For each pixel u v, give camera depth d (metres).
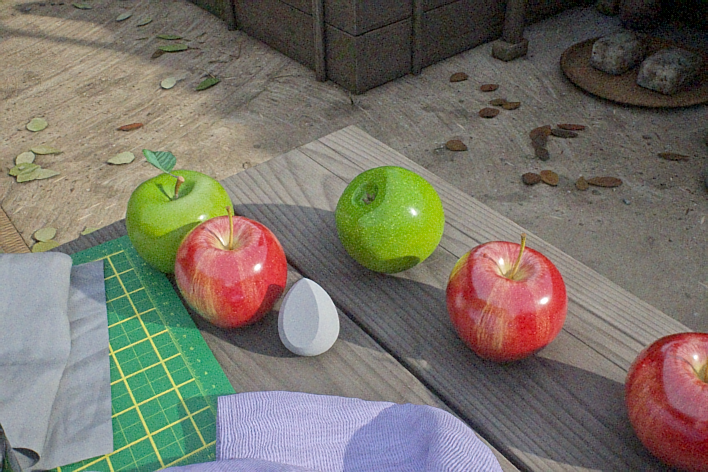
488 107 1.935
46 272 0.484
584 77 2.047
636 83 2.008
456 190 0.593
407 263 0.481
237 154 1.774
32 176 1.708
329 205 0.581
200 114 1.948
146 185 0.498
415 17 1.991
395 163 0.630
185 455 0.390
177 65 2.208
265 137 1.838
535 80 2.058
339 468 0.374
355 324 0.473
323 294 0.429
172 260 0.486
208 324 0.476
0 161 1.777
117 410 0.416
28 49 2.337
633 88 1.984
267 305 0.447
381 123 1.881
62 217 1.579
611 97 1.899
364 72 1.979
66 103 2.021
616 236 1.472
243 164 1.736
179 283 0.442
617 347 0.449
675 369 0.350
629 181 1.632
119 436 0.401
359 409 0.396
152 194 0.491
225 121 1.912
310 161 0.636
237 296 0.429
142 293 0.497
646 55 2.154
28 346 0.447
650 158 1.707
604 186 1.618
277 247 0.450
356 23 1.872
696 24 2.342
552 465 0.383
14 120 1.947
